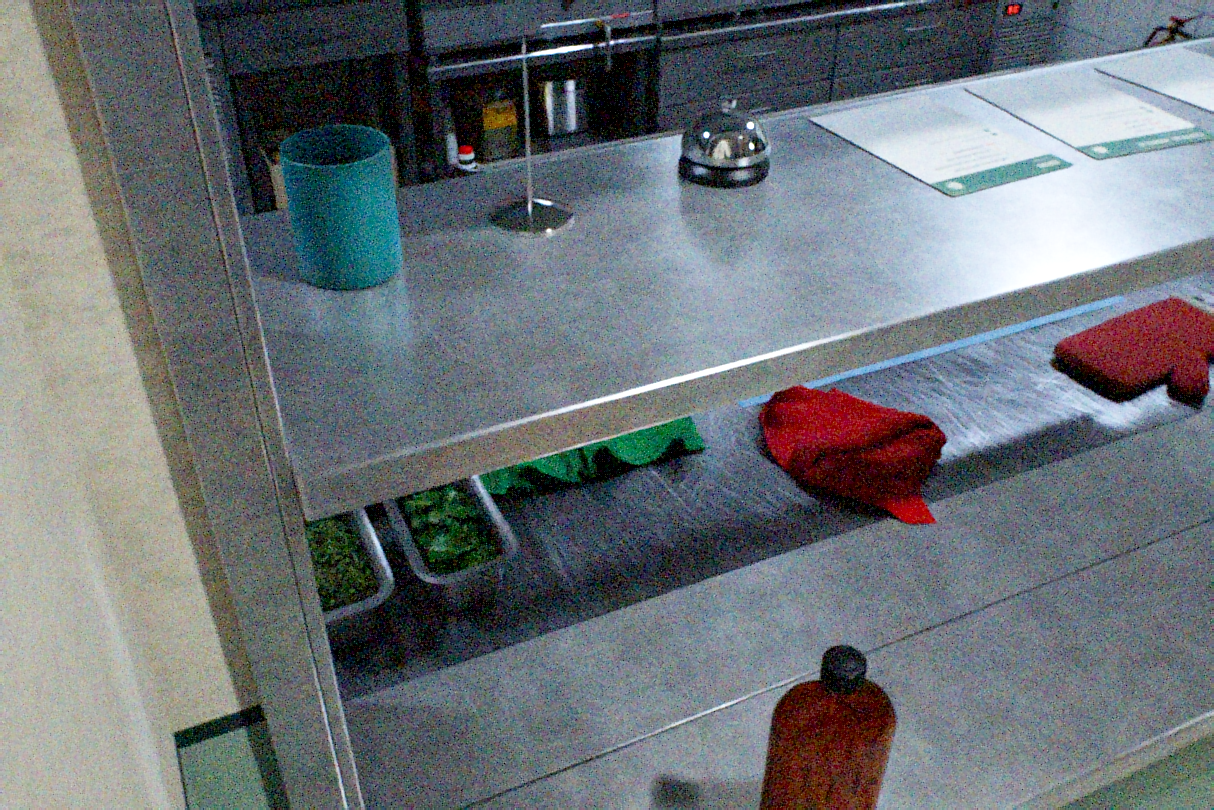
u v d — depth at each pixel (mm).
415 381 735
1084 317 1591
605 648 1081
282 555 698
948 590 1145
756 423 1383
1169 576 1161
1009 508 1250
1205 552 1190
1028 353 1514
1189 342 1494
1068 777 960
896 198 966
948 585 1150
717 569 1171
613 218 935
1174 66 1243
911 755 978
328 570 1090
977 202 959
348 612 1032
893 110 1134
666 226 923
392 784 955
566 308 813
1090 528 1222
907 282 844
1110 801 1587
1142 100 1161
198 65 520
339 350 767
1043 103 1149
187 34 511
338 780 837
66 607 448
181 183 546
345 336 782
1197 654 1073
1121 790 1581
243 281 588
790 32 3851
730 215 939
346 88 3997
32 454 468
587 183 993
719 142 968
